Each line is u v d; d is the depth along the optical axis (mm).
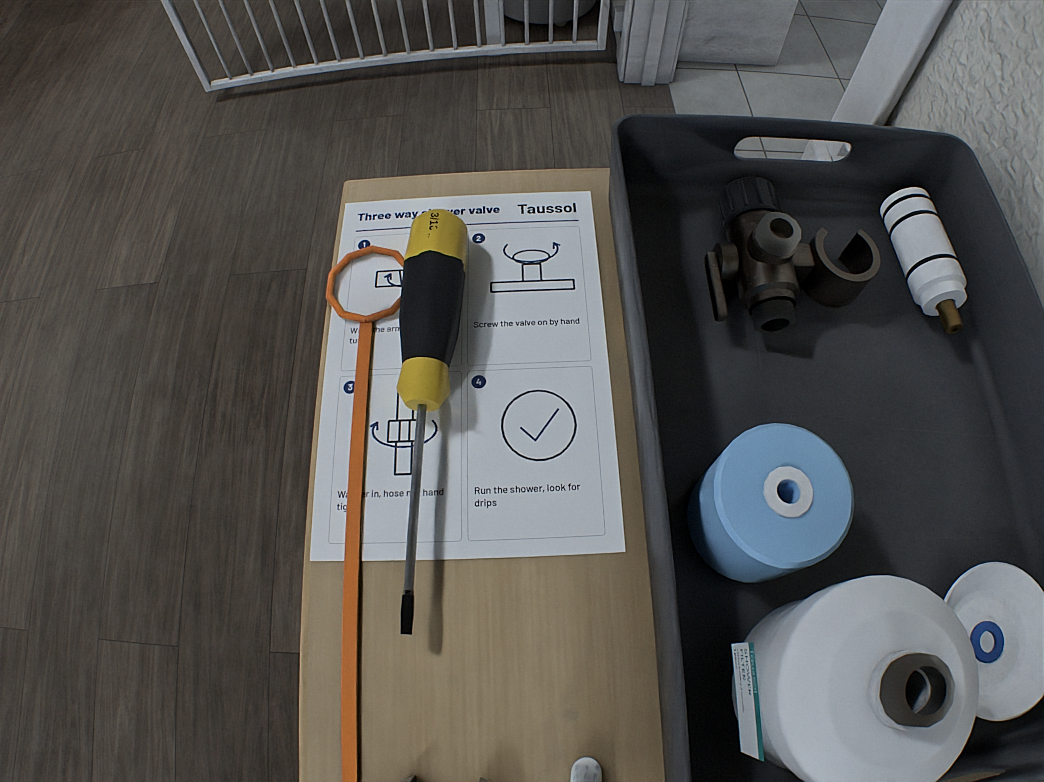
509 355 307
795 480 227
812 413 292
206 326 1230
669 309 314
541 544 271
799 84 1520
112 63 1611
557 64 1530
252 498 1090
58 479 1097
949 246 295
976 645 240
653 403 238
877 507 274
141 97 1531
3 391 1173
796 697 166
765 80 1521
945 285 287
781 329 299
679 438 288
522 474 284
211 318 1237
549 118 1449
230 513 1079
